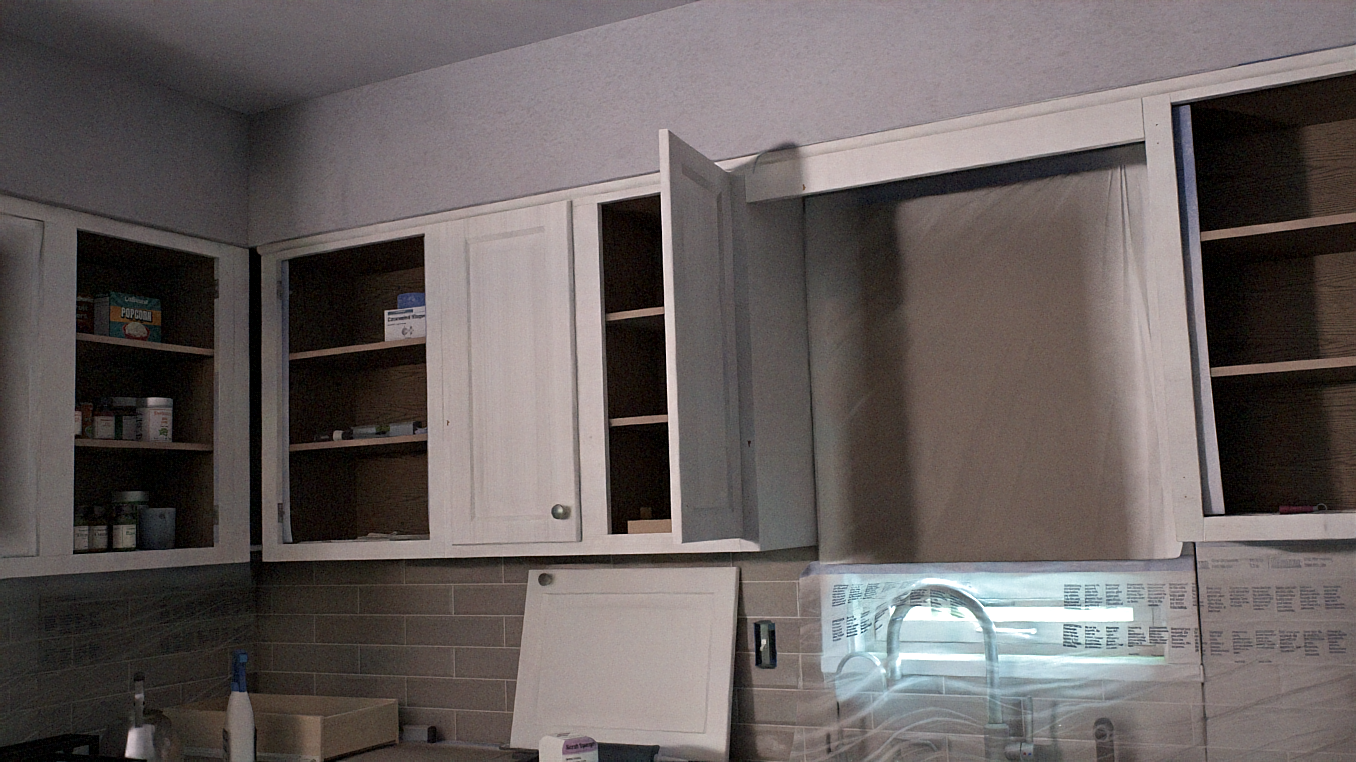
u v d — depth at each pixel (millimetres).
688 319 2206
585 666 2815
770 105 2412
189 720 3005
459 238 2752
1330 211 2237
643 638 2768
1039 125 2190
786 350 2579
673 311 2133
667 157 2160
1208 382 2050
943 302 2527
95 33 2551
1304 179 2260
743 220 2449
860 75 2328
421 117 2823
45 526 2538
